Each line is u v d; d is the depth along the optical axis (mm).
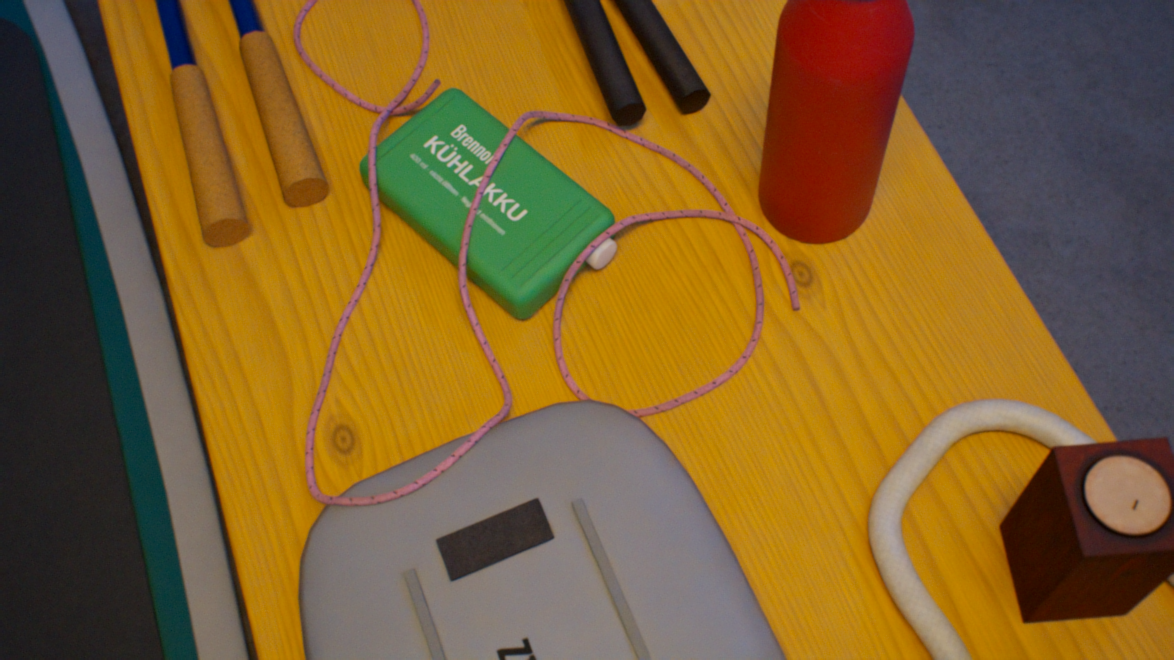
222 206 827
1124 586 653
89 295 1689
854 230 823
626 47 910
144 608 1480
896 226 829
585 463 732
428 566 704
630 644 677
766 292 811
